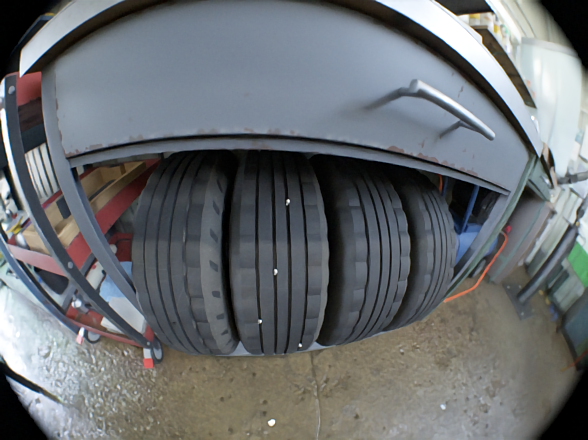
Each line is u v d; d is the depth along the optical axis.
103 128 0.102
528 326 0.470
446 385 0.402
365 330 0.330
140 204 0.247
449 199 0.959
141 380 0.351
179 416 0.301
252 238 0.265
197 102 0.117
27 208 0.076
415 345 0.584
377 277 0.293
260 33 0.093
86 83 0.069
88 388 0.206
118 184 0.334
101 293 0.424
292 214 0.283
